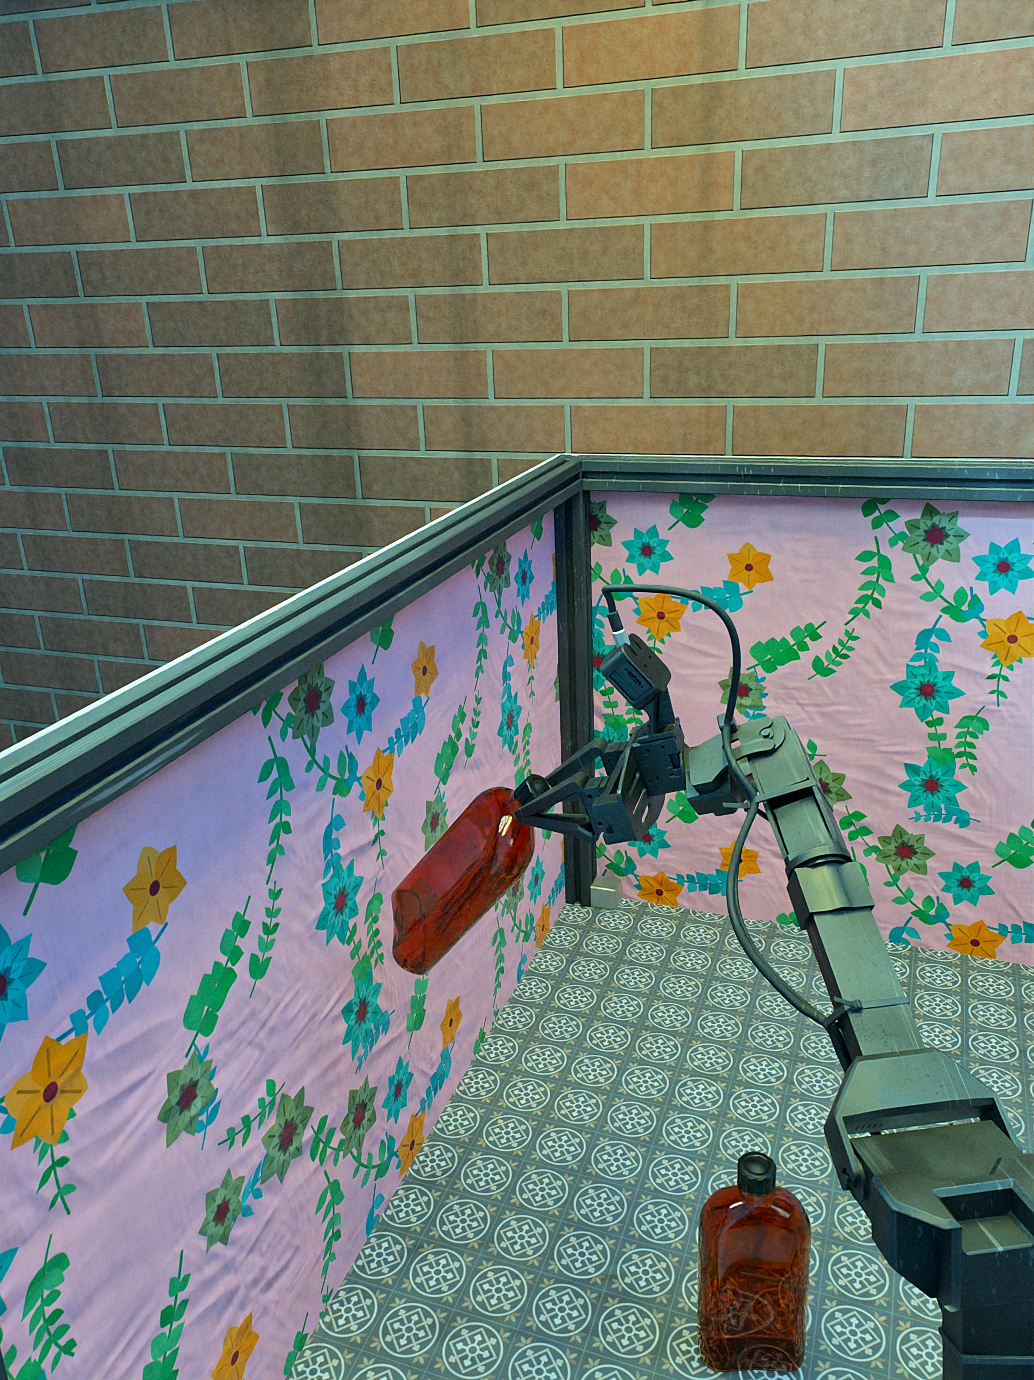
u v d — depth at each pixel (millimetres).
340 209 1562
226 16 1523
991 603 1377
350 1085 1078
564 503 1486
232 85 1553
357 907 1057
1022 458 1381
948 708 1441
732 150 1370
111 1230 762
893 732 1477
